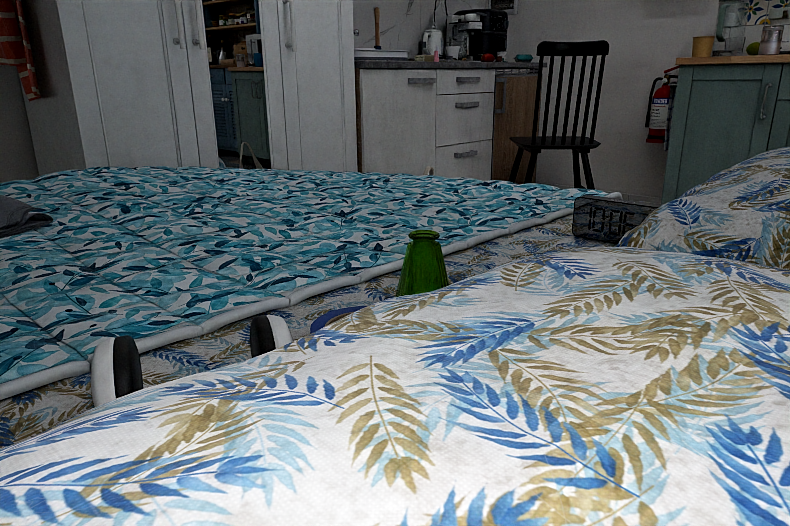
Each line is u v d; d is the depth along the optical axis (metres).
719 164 2.654
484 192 1.443
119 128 1.952
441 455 0.165
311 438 0.173
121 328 0.662
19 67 2.010
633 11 3.327
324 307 0.747
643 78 3.368
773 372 0.207
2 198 1.121
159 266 0.902
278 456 0.164
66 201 1.276
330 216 1.173
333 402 0.196
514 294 0.311
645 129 3.423
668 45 3.241
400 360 0.229
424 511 0.144
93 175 1.501
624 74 3.436
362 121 2.654
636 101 3.423
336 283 0.807
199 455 0.166
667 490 0.151
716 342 0.229
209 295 0.759
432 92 2.939
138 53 1.947
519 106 3.511
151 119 2.020
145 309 0.728
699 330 0.238
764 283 0.300
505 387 0.206
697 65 2.623
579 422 0.179
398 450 0.167
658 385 0.201
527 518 0.144
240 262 0.901
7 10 1.882
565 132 2.921
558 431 0.174
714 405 0.189
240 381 0.230
